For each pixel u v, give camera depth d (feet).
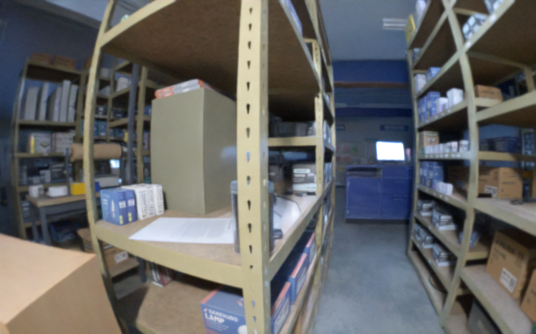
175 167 2.506
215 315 1.672
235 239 1.400
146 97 6.879
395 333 3.521
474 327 2.458
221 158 2.742
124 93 6.034
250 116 1.124
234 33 2.079
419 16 4.659
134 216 1.994
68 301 0.827
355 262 7.275
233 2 1.528
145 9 1.378
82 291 0.997
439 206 5.524
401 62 9.992
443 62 5.399
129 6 4.921
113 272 4.618
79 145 3.819
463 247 3.196
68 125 6.409
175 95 2.447
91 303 1.056
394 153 11.591
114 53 1.905
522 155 2.616
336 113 22.031
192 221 2.134
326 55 6.651
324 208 4.969
